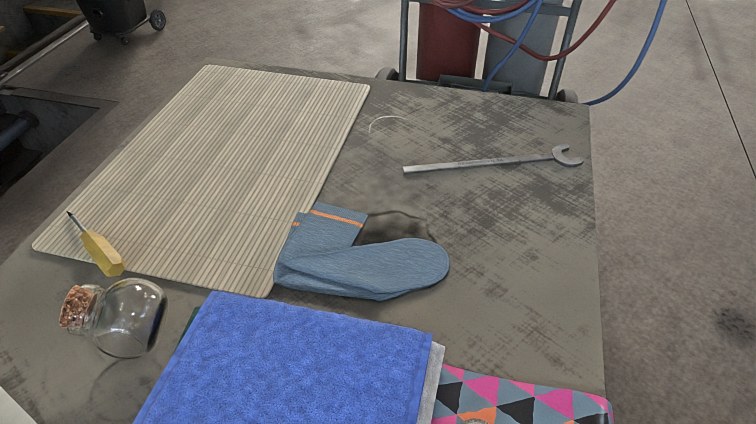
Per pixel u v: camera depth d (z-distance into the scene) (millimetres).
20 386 529
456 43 1787
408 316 583
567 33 1628
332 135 817
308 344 521
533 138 813
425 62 1883
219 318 544
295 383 492
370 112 870
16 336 571
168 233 672
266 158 779
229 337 528
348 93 903
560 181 740
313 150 791
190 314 589
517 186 734
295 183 738
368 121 852
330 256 630
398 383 490
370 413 470
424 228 679
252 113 864
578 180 741
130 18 2720
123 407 512
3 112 2539
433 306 592
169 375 500
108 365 545
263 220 686
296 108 873
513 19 1678
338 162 778
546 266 631
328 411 472
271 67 981
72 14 3533
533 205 706
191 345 522
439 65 1855
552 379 527
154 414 472
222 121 849
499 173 755
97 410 510
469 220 688
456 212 699
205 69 969
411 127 838
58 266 642
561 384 523
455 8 1502
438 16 1732
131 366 544
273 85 926
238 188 732
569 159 762
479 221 686
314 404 477
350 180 748
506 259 639
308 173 753
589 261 635
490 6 1637
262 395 484
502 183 739
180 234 670
